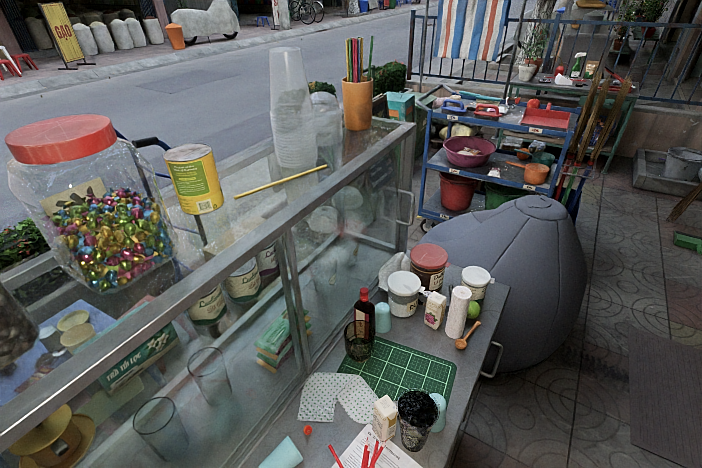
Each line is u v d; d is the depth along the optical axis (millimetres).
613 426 1613
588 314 2133
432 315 986
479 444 1564
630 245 2648
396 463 740
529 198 1591
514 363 1664
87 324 1517
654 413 1649
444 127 4041
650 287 2300
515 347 1596
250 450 767
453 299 921
